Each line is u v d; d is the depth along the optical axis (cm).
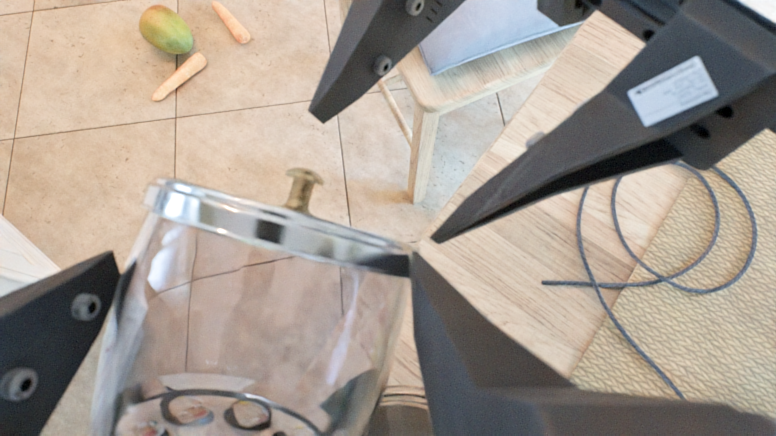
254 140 129.0
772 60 8.8
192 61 133.4
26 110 133.8
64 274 10.9
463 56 76.2
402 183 123.8
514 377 7.4
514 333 36.7
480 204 12.2
